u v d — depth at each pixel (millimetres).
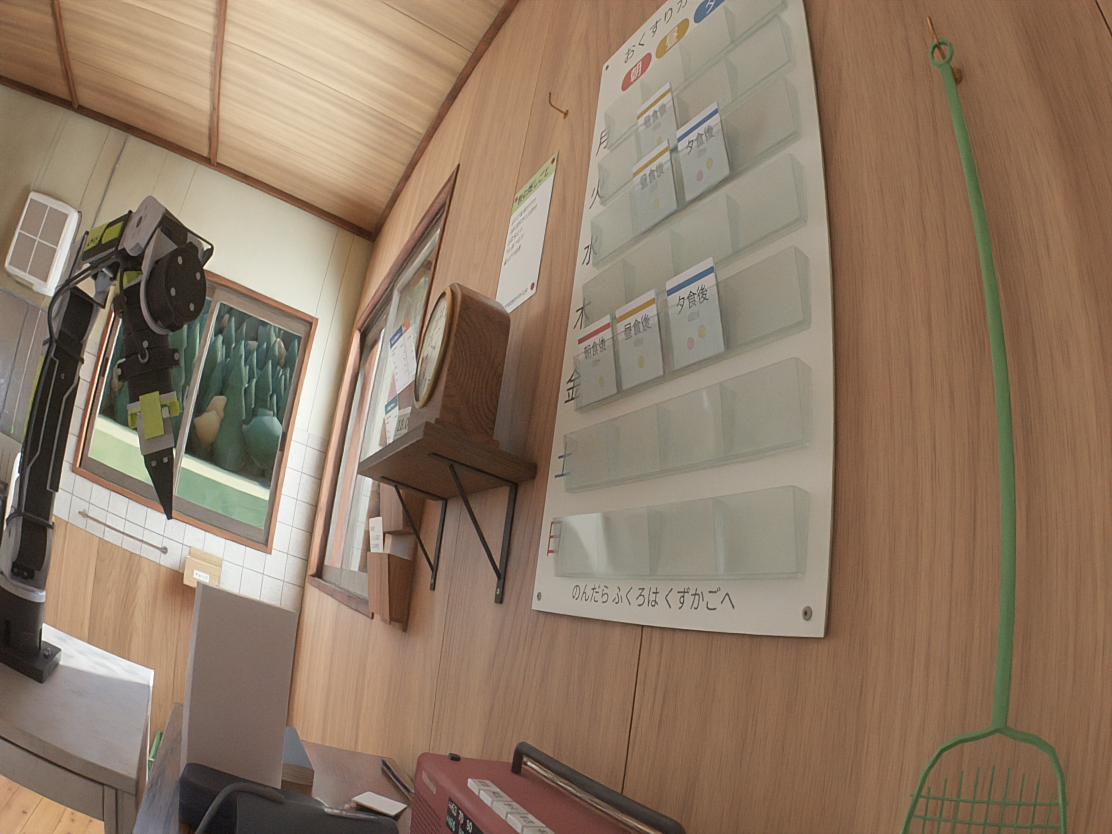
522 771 479
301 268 2478
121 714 514
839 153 393
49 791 317
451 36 1608
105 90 1737
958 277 288
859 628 304
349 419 2371
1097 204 200
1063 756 170
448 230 1374
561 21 1053
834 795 284
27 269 1589
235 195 2309
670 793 396
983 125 279
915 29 336
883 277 341
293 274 2453
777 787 321
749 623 373
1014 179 256
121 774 382
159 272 432
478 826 337
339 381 2532
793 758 318
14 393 1563
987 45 276
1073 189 216
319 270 2530
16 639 426
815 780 299
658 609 455
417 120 1966
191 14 1468
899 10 351
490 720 655
